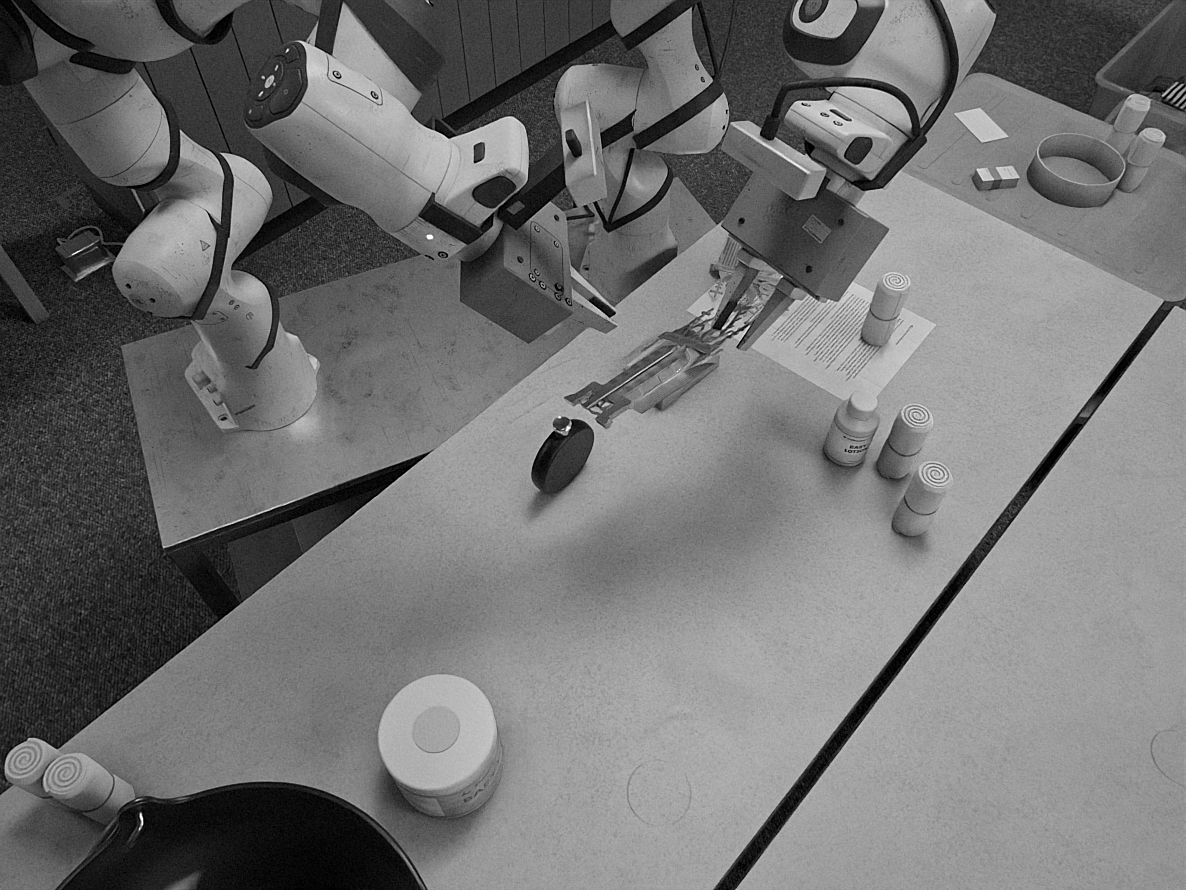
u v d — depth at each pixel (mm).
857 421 1096
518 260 727
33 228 2543
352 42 693
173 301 1091
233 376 1309
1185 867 882
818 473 1156
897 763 941
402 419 1401
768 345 1285
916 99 761
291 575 1072
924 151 1724
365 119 635
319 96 616
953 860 886
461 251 738
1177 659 1007
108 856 695
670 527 1109
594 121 712
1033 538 1099
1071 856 888
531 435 1193
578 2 2847
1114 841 896
